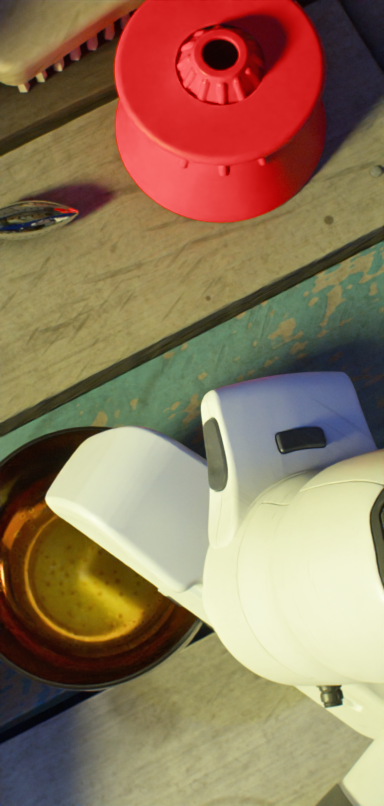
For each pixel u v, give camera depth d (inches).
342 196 42.22
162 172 41.49
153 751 39.20
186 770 39.09
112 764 39.15
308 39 39.70
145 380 41.20
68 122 42.82
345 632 26.69
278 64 39.56
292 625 28.16
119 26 43.37
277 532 28.55
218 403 31.33
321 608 26.94
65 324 41.57
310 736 39.23
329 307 41.56
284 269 41.81
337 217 42.10
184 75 39.47
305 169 42.05
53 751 39.23
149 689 39.53
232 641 31.10
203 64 39.01
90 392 41.15
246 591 29.70
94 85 42.99
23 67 41.17
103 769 39.12
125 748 39.23
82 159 42.54
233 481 30.80
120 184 42.38
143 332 41.49
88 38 41.97
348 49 43.13
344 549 26.14
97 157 42.55
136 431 33.25
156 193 42.02
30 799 38.98
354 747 39.16
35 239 42.08
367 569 25.72
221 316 42.15
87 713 39.42
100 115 42.81
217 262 41.87
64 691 39.56
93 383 41.90
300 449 31.29
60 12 41.37
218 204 41.64
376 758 27.78
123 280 41.80
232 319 41.52
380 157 42.44
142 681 39.58
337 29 43.26
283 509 29.47
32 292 41.77
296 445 31.20
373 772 27.54
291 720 39.32
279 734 39.25
